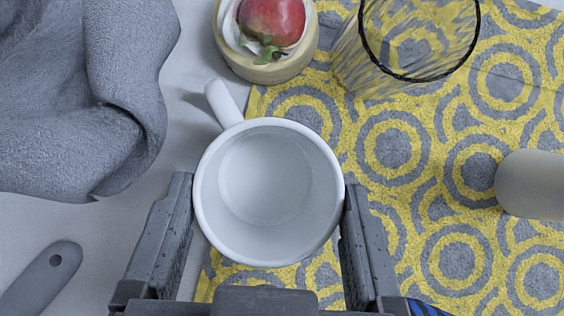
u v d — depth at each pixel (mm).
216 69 281
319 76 283
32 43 240
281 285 288
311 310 103
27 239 278
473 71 290
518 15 291
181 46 279
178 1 277
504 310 300
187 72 280
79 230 280
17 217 277
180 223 164
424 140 290
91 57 235
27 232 278
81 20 247
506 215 297
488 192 295
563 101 296
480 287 298
